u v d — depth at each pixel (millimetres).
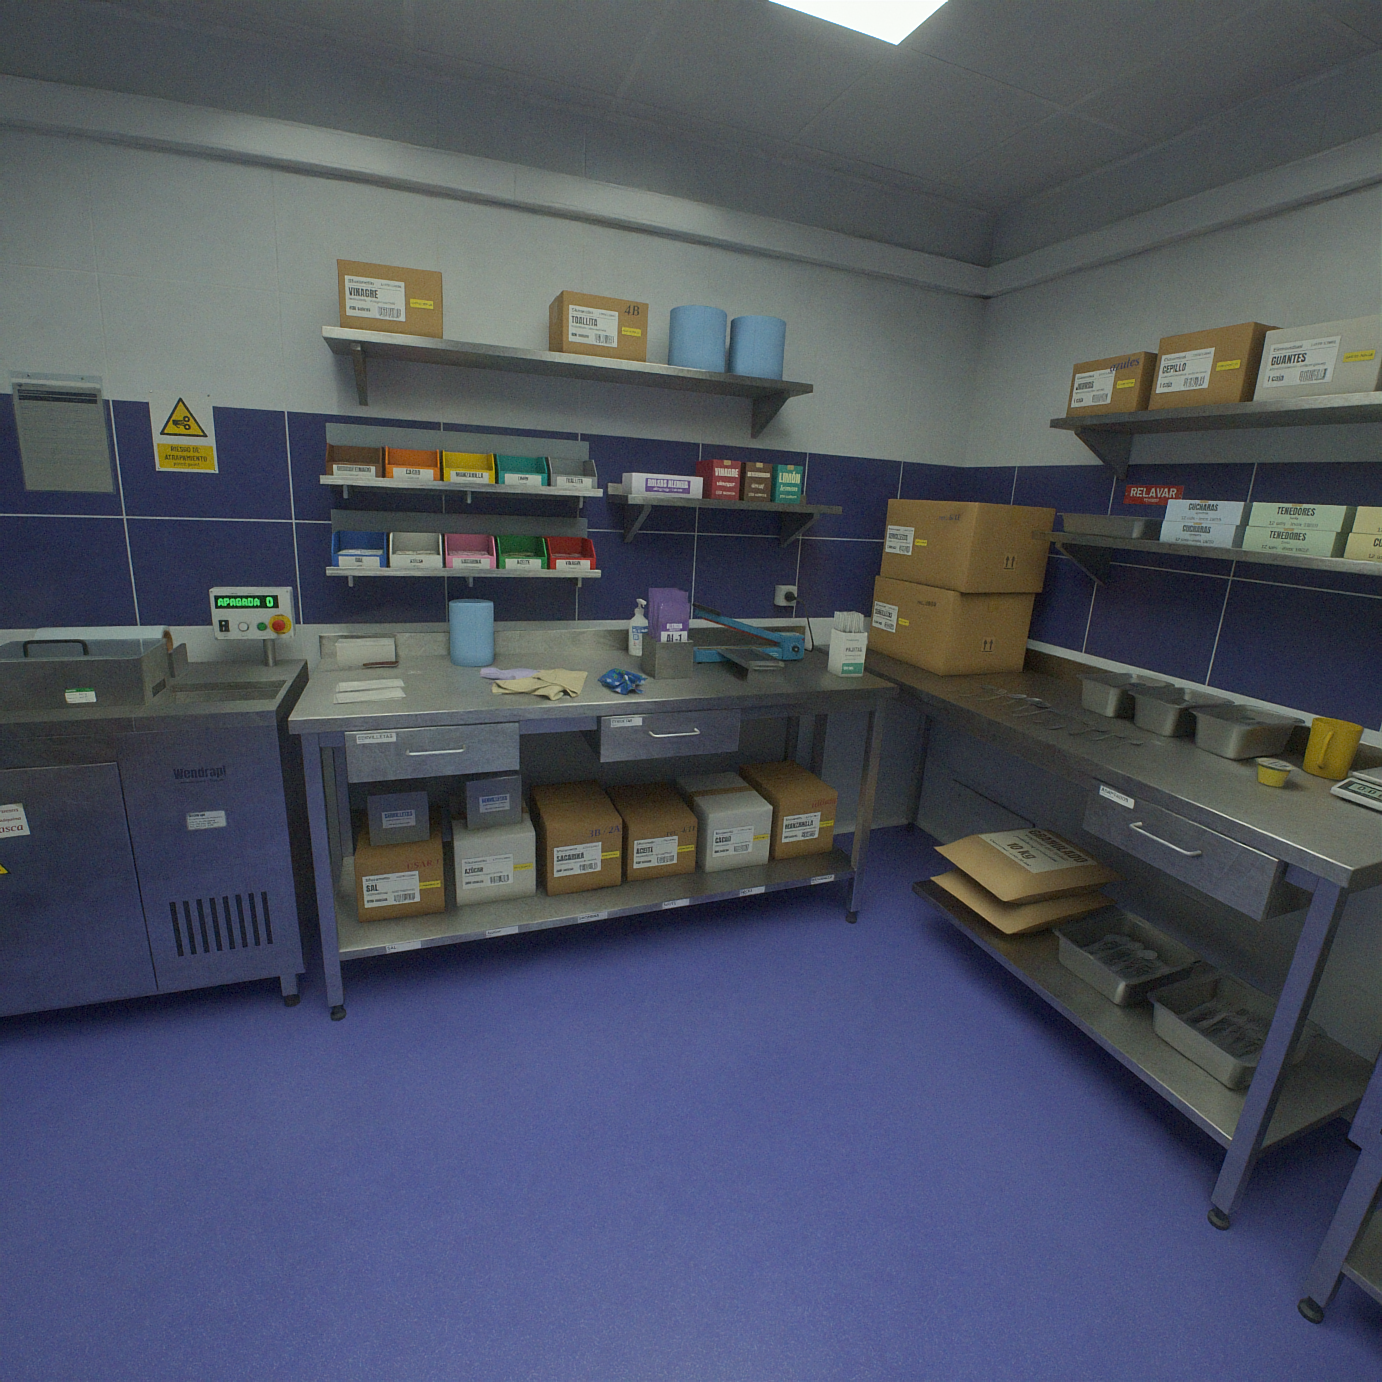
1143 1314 1286
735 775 2691
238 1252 1312
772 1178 1545
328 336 1842
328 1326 1203
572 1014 2014
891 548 2705
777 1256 1377
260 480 2106
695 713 2054
